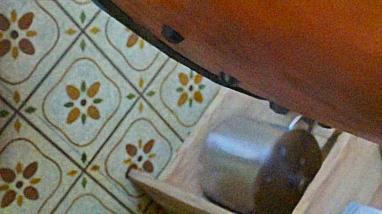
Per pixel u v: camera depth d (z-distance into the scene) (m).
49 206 1.409
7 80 1.281
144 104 1.528
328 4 0.103
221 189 1.468
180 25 0.161
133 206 1.572
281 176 1.398
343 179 1.263
